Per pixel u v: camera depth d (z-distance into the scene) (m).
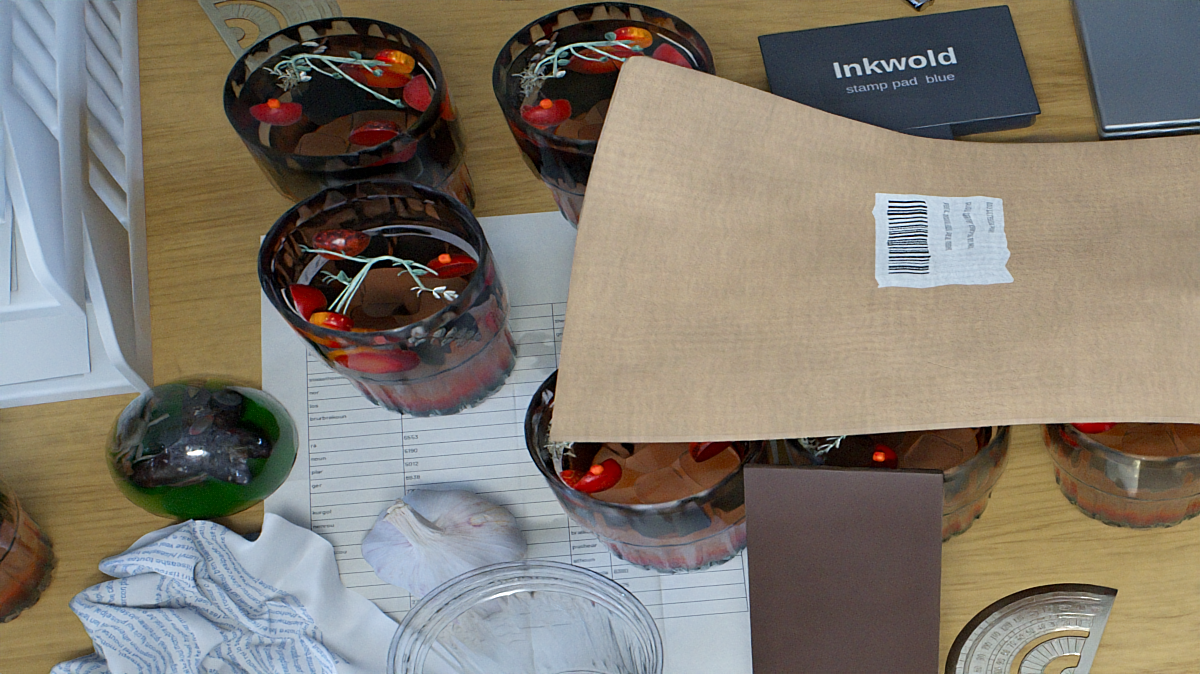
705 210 0.940
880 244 0.946
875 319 0.903
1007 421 0.865
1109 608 0.989
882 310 0.907
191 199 1.060
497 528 0.960
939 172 0.986
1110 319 0.899
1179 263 0.932
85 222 0.960
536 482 1.006
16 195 0.882
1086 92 1.092
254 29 1.098
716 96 0.946
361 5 1.104
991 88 1.072
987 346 0.891
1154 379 0.879
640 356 0.891
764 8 1.108
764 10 1.107
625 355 0.891
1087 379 0.877
